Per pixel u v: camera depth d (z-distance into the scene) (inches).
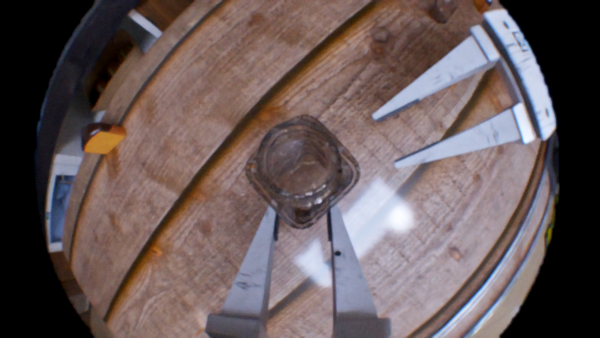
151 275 14.75
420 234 12.70
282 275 13.59
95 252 15.73
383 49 13.26
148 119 15.06
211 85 14.49
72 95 14.18
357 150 13.31
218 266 14.08
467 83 12.49
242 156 14.07
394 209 12.95
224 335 3.40
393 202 12.97
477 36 3.87
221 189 14.18
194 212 14.36
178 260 14.45
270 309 13.61
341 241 5.32
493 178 12.11
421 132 12.87
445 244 12.45
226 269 14.01
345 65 13.52
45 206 15.50
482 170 12.25
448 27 12.67
